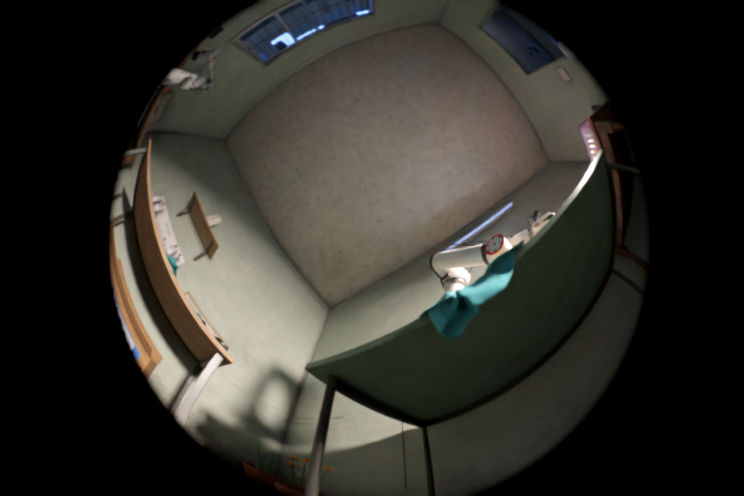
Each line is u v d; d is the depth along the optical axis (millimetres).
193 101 635
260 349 1120
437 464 255
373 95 1777
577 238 276
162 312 390
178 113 539
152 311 318
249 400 663
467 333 333
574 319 363
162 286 354
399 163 2023
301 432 656
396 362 353
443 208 2155
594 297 343
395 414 418
